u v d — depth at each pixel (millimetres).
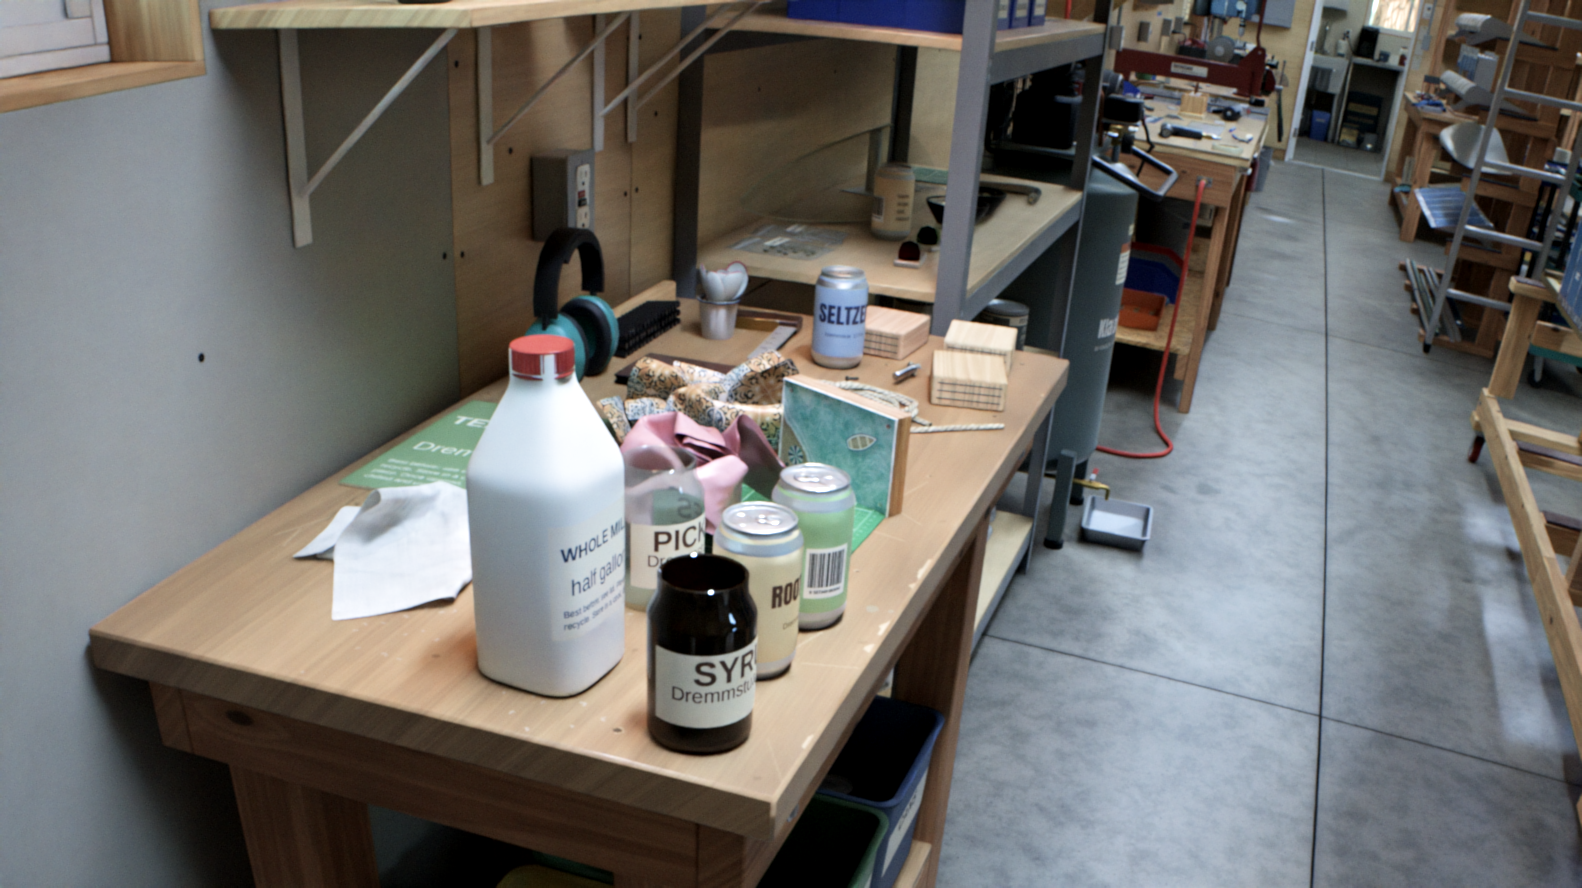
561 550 911
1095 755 2669
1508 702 3006
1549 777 2753
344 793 1087
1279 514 3798
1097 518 3631
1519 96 4697
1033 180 2897
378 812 1600
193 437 1113
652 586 1080
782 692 1013
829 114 2401
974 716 2754
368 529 1149
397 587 1113
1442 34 9434
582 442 895
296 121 1094
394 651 1030
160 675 1039
